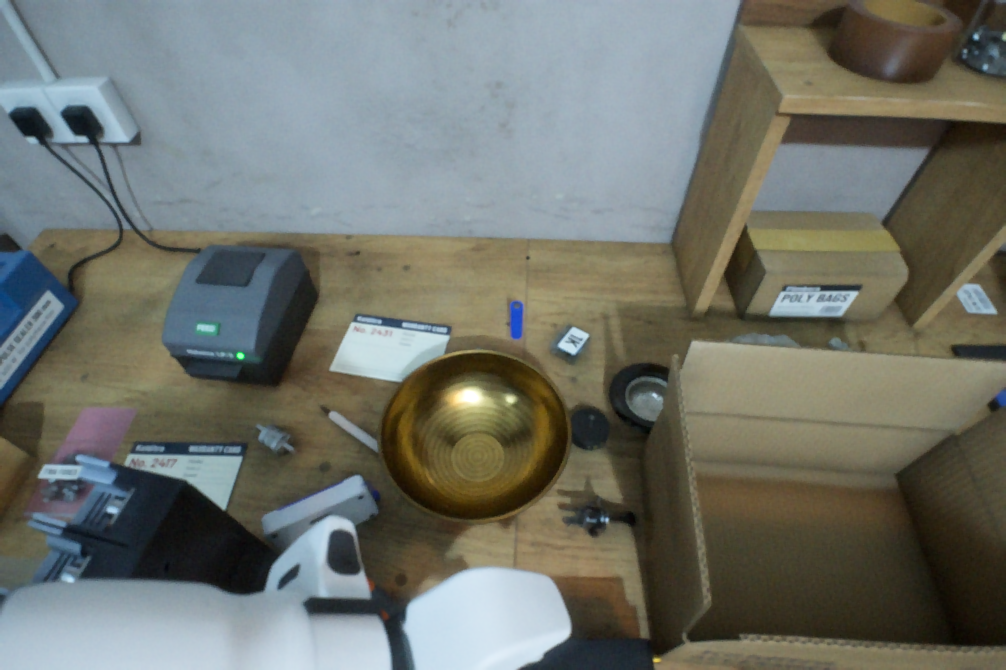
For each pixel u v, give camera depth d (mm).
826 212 767
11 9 644
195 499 370
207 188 878
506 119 743
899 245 781
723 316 776
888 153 734
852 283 698
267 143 801
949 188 684
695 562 365
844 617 511
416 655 286
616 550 565
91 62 714
